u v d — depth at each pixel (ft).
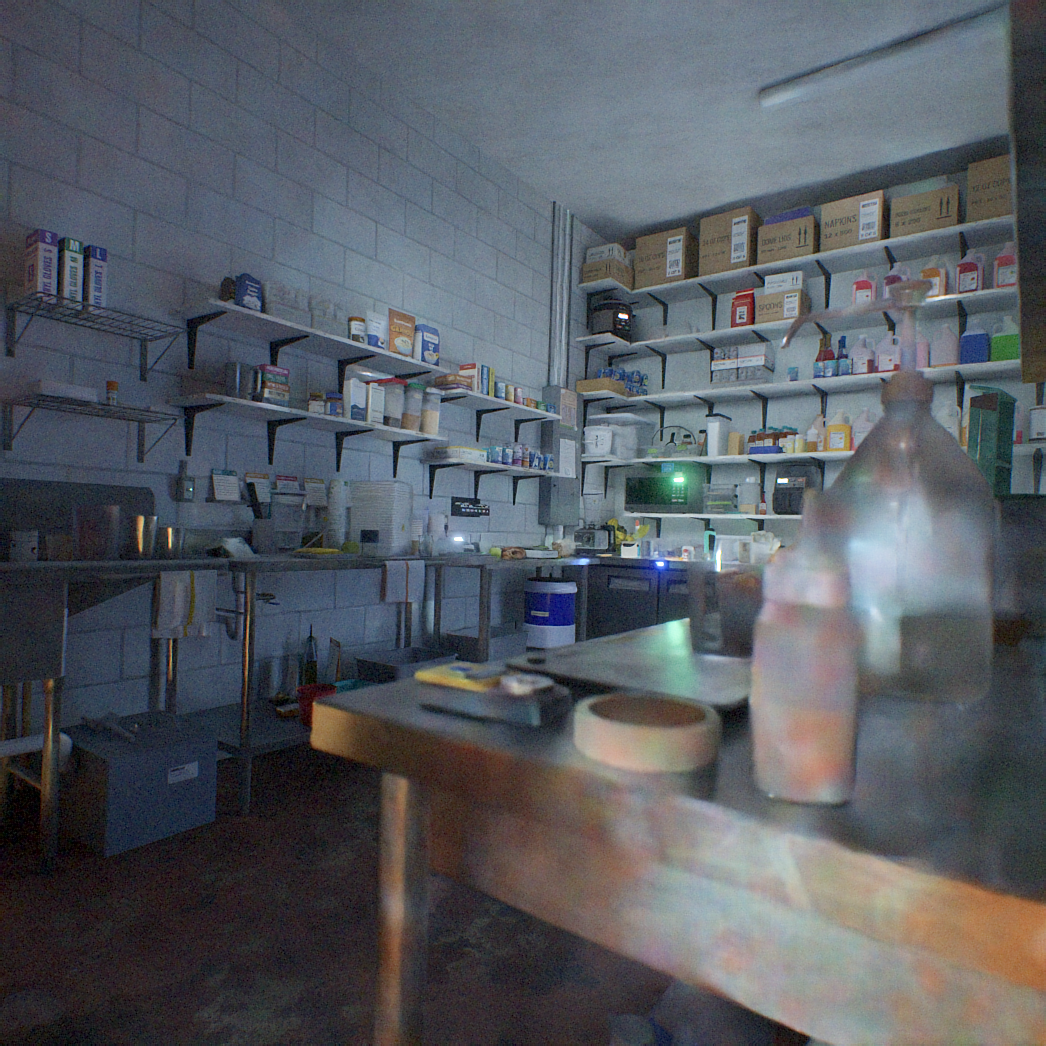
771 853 1.115
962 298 13.366
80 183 8.258
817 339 16.026
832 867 1.061
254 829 7.651
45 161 7.963
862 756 1.481
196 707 9.593
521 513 15.609
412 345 11.724
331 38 11.031
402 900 1.796
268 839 7.421
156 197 8.974
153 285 8.974
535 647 14.575
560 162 14.531
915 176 14.643
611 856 1.666
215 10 9.543
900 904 1.005
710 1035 2.599
